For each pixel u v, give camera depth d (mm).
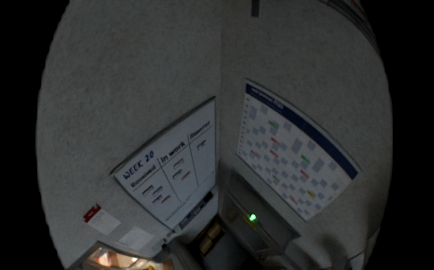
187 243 1524
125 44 223
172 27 305
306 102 302
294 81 311
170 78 393
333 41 149
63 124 124
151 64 316
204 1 325
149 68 317
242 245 1689
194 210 1025
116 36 191
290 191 496
